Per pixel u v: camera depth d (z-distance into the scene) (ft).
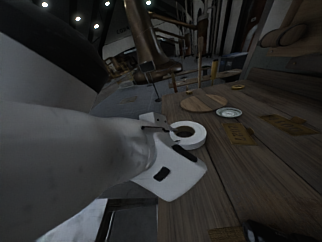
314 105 1.237
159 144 0.304
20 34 0.183
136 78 16.809
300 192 0.665
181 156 0.292
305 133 0.974
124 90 16.636
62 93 0.261
